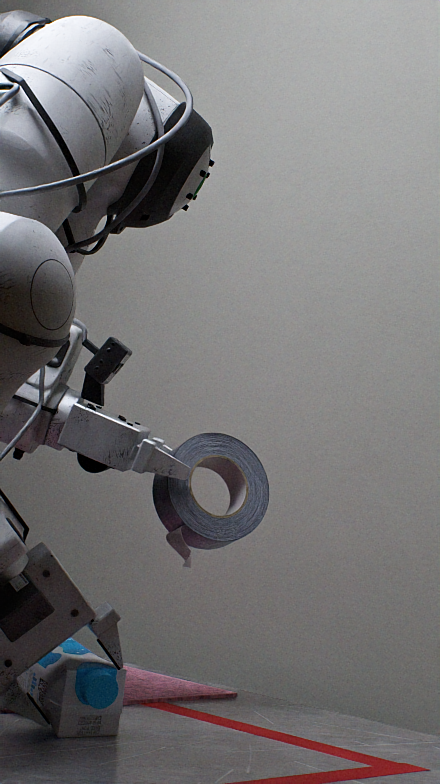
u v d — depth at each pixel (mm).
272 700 1518
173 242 1841
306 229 1666
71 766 1138
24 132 1006
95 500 1919
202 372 1781
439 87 1535
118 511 1882
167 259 1847
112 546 1885
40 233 903
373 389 1571
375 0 1613
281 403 1674
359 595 1564
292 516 1647
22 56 1059
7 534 1154
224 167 1779
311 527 1624
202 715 1401
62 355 1417
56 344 911
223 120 1787
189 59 1845
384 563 1541
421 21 1561
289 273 1681
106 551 1894
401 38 1580
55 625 1231
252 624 1682
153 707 1429
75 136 1036
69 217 1231
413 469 1521
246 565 1697
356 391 1589
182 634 1771
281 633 1646
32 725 1297
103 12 1989
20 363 899
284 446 1666
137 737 1272
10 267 876
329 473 1610
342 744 1298
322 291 1639
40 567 1224
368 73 1613
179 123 1012
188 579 1771
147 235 1881
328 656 1590
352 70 1631
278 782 1124
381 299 1573
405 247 1553
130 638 1844
